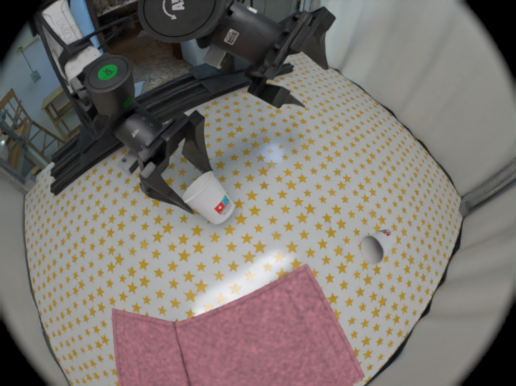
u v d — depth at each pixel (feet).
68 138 3.933
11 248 0.747
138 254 1.111
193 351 0.861
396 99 1.808
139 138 0.704
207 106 1.734
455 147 1.356
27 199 1.172
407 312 0.971
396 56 1.428
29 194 1.201
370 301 1.034
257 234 1.226
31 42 1.468
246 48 0.517
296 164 1.478
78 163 1.289
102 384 0.609
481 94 0.789
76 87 0.564
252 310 1.005
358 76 2.052
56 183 1.202
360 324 0.965
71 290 0.910
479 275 0.665
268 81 1.971
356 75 2.059
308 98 1.871
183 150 0.974
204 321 0.956
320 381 0.782
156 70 6.434
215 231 1.220
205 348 0.878
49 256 0.983
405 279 1.090
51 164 1.384
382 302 1.025
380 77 1.776
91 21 3.123
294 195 1.360
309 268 1.129
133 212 1.237
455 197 1.450
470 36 0.551
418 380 0.464
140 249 1.127
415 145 1.723
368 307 1.015
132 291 0.997
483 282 0.563
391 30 1.280
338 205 1.342
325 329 0.952
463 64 0.811
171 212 1.258
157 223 1.217
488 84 0.656
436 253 1.172
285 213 1.298
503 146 0.741
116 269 1.046
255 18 0.451
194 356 0.846
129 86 0.555
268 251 1.180
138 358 0.783
